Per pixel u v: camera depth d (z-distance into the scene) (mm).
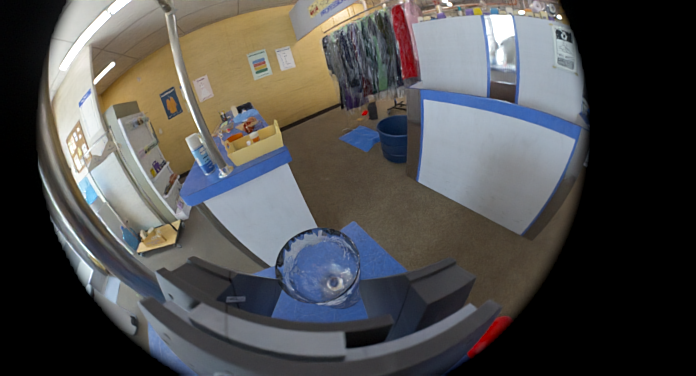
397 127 1855
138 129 1257
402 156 1511
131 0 484
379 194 1311
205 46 2445
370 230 1010
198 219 1485
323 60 3682
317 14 2214
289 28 3123
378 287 54
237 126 1263
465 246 517
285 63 3301
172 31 352
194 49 2350
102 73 851
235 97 3006
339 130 2841
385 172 1544
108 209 652
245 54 2875
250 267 891
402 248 772
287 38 3170
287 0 2672
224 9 2068
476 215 646
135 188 1048
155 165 1394
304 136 3036
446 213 831
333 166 1932
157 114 2244
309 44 3427
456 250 539
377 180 1482
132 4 545
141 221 1071
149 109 2121
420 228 844
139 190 1109
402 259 698
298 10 2625
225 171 569
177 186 1812
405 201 1127
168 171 1728
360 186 1488
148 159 1326
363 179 1564
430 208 950
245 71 2969
